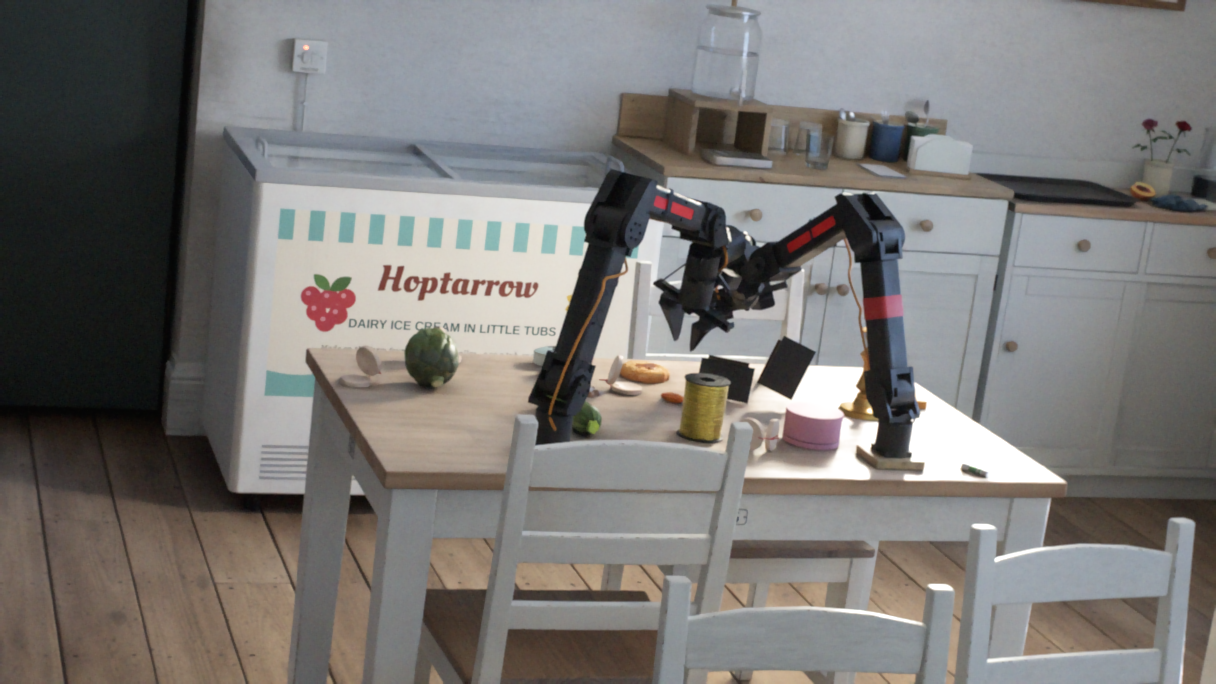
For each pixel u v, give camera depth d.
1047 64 6.212
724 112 5.920
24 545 4.782
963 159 5.853
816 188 5.593
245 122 5.538
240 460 5.096
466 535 3.329
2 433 5.526
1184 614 2.992
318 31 5.533
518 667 3.309
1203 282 6.090
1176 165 6.438
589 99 5.810
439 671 3.422
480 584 4.898
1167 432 6.218
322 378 3.717
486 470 3.296
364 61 5.591
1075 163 6.281
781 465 3.518
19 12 5.398
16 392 5.654
